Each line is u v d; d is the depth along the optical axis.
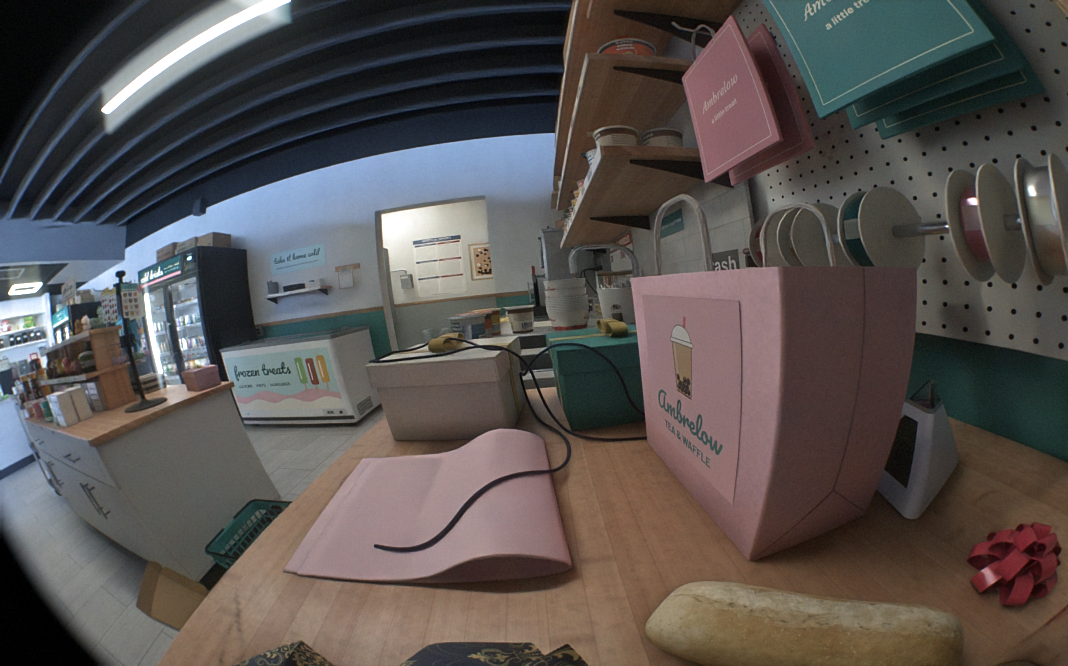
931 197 0.221
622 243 1.563
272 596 0.093
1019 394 0.178
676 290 0.200
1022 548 0.056
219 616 0.057
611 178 0.682
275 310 2.648
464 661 0.061
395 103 2.242
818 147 0.345
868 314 0.123
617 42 0.563
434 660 0.058
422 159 2.610
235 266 2.297
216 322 2.055
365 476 0.252
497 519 0.172
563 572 0.151
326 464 1.688
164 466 0.561
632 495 0.227
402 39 1.447
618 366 0.343
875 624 0.057
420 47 1.498
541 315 1.750
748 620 0.078
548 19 1.530
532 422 0.383
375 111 2.228
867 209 0.208
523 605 0.125
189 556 0.465
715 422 0.175
